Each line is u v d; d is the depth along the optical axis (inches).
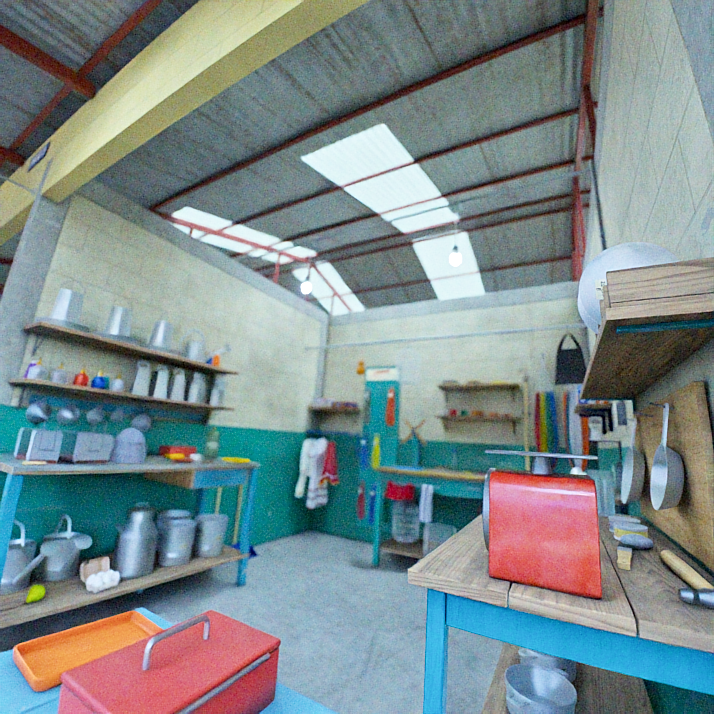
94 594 68.17
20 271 78.77
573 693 38.03
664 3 27.34
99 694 13.84
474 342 148.64
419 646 74.58
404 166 133.83
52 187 79.79
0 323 75.18
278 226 190.22
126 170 123.69
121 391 89.85
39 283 81.95
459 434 142.76
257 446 140.62
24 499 76.77
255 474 106.56
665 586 23.92
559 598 21.65
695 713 30.10
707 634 17.30
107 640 22.40
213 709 15.21
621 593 22.62
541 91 98.80
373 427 161.56
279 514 148.77
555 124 114.92
